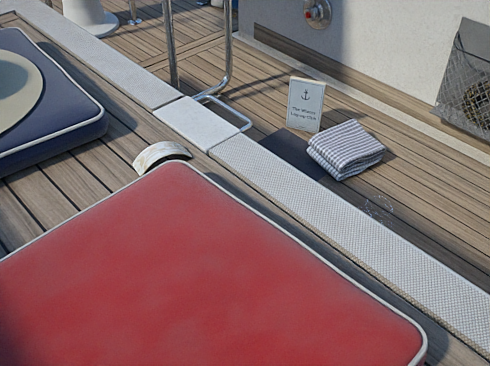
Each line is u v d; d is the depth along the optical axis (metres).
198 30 1.989
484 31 1.236
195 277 0.497
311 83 1.377
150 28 1.996
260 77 1.724
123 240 0.534
